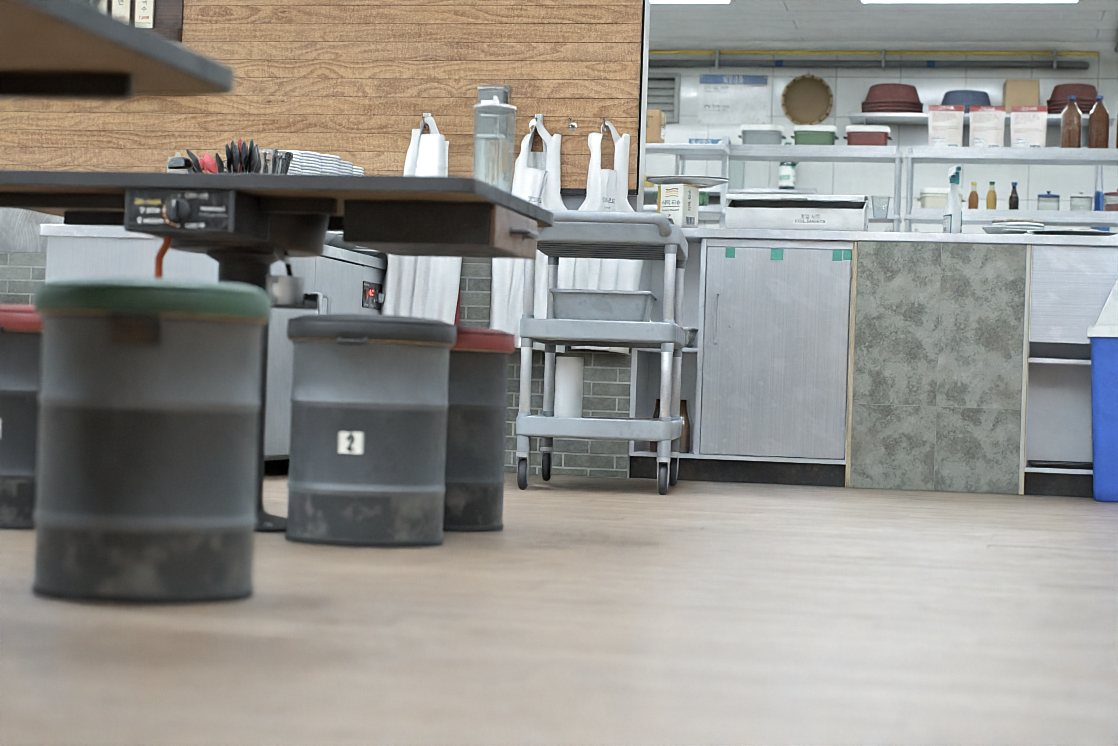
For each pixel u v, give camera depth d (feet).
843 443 26.058
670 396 22.136
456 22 26.974
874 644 9.038
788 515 19.116
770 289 26.267
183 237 14.416
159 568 9.628
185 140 27.645
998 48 43.806
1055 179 43.561
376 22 27.178
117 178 13.950
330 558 12.547
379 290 26.816
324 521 13.561
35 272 28.135
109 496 9.611
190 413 9.686
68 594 9.658
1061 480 25.651
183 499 9.671
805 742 6.357
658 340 22.096
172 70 8.671
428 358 13.719
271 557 12.469
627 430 22.106
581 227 22.183
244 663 7.709
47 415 9.827
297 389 13.785
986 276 25.697
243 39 27.517
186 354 9.674
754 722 6.718
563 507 19.136
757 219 26.386
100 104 27.882
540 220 15.512
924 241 25.834
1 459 13.992
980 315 25.702
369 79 27.179
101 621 8.888
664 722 6.652
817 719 6.828
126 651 7.932
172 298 9.602
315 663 7.776
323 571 11.646
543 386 26.780
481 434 15.393
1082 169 43.459
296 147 27.351
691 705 7.043
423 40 27.050
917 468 25.812
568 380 22.693
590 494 21.824
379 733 6.250
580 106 26.642
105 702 6.665
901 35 43.436
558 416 22.727
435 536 13.841
